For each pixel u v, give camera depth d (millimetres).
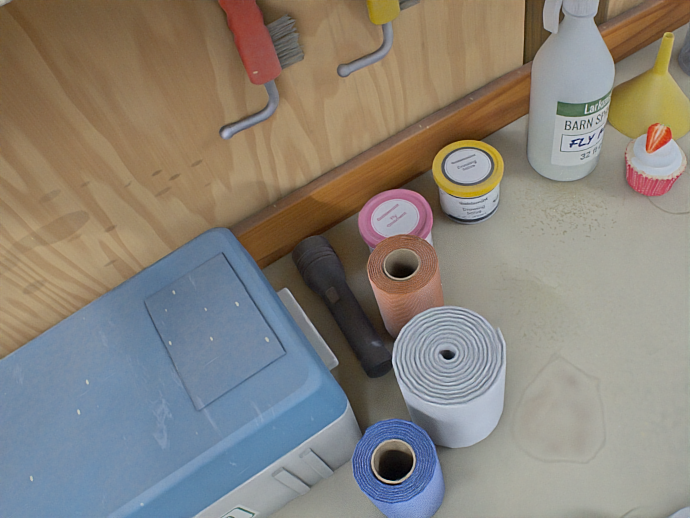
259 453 393
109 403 393
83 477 364
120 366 409
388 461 461
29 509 355
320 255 600
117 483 359
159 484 357
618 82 756
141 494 354
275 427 385
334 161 627
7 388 409
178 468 361
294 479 456
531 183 676
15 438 385
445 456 513
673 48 785
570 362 548
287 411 382
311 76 534
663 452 489
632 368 536
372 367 541
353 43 535
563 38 539
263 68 462
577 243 622
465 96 671
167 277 449
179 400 389
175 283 443
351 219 677
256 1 451
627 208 639
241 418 376
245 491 419
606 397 524
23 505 357
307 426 408
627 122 696
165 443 372
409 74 602
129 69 428
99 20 390
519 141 715
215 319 420
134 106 451
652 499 468
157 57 435
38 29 369
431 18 566
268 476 425
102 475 363
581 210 645
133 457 369
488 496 488
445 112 658
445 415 437
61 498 357
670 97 668
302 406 388
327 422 420
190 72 460
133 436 377
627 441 499
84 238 506
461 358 443
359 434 495
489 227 647
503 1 604
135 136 470
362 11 516
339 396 417
